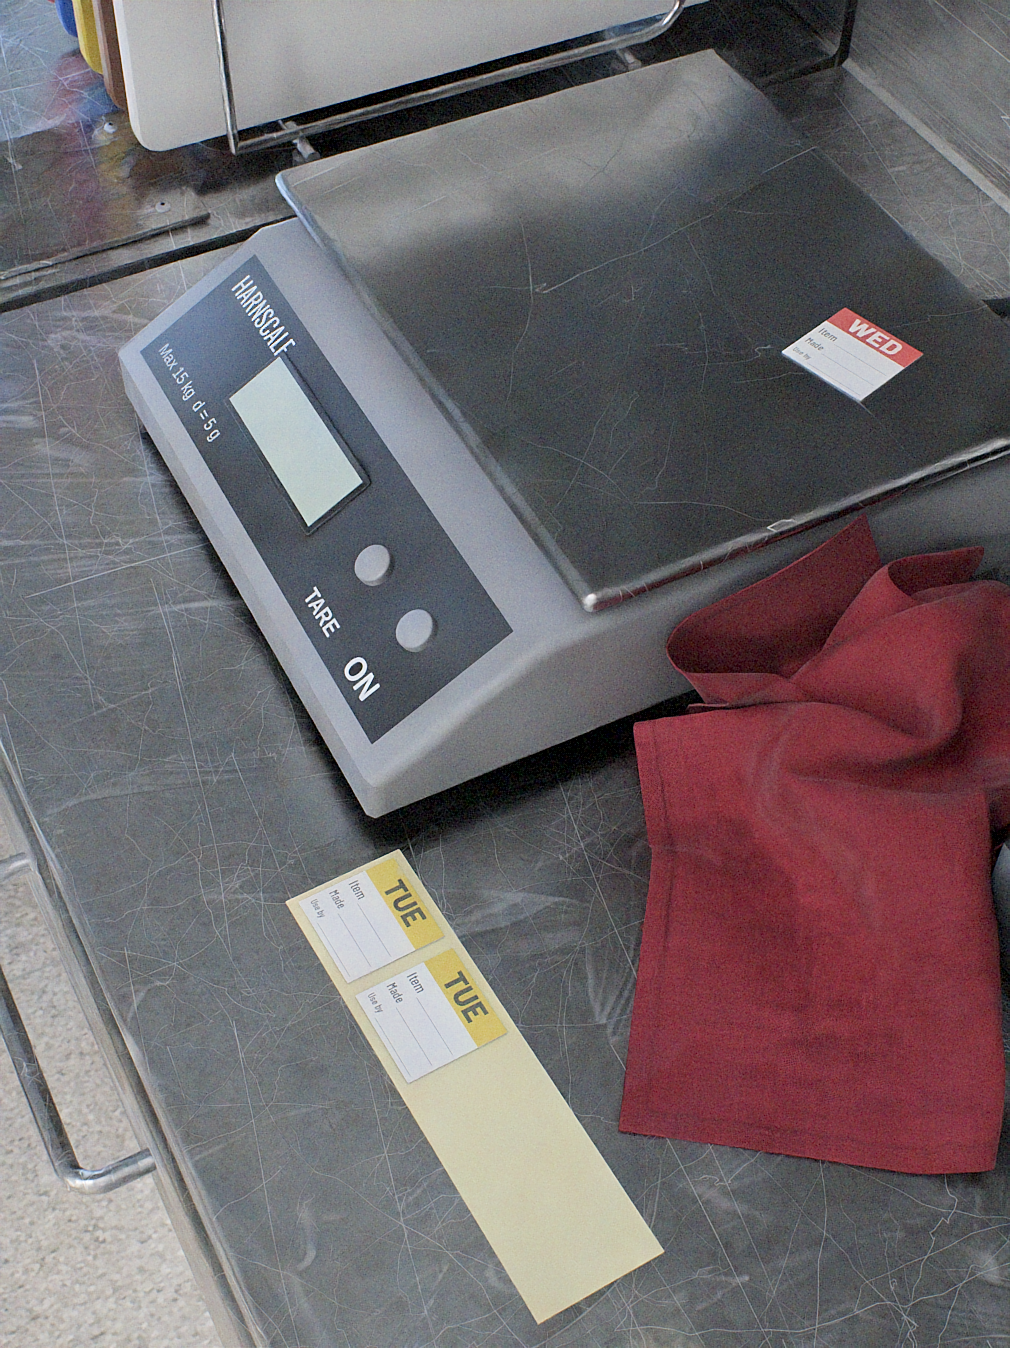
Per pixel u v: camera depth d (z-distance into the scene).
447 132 0.846
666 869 0.692
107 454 0.853
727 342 0.753
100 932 0.689
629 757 0.743
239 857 0.711
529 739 0.715
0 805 0.897
